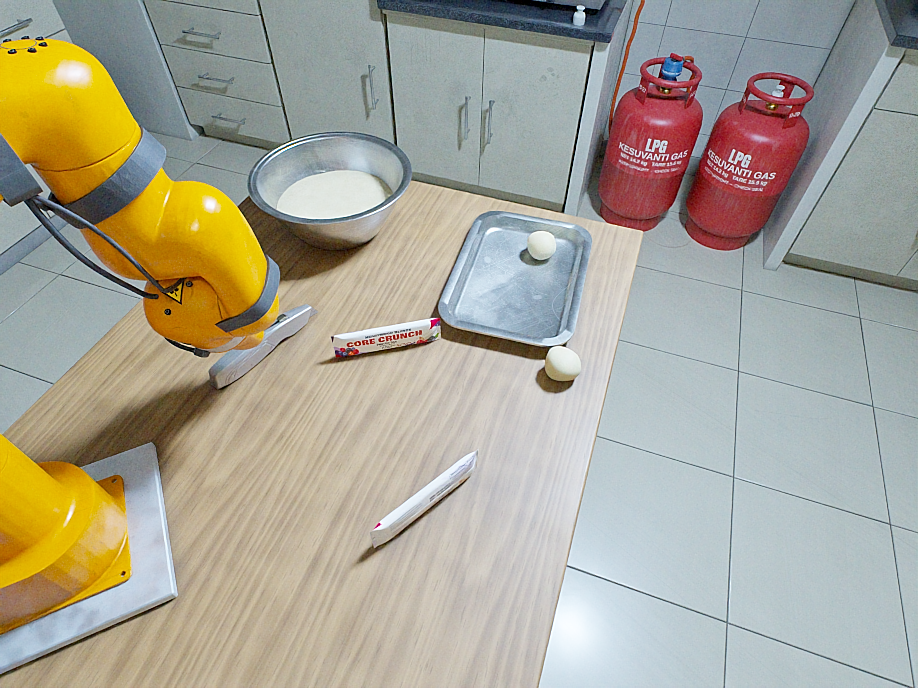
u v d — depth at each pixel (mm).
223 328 549
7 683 524
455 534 621
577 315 806
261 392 742
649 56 2279
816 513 1523
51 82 359
